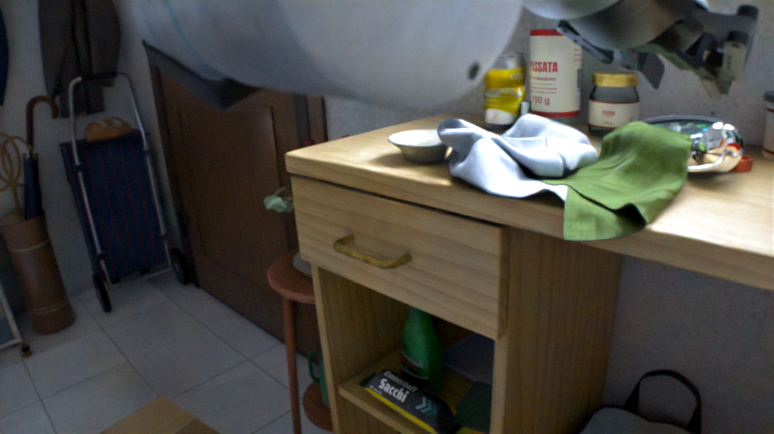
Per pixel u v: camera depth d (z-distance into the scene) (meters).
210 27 0.185
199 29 0.196
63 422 1.350
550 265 0.583
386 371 0.798
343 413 0.876
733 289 0.682
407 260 0.584
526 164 0.515
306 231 0.728
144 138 1.930
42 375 1.565
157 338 1.773
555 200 0.457
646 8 0.258
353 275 0.678
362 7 0.137
